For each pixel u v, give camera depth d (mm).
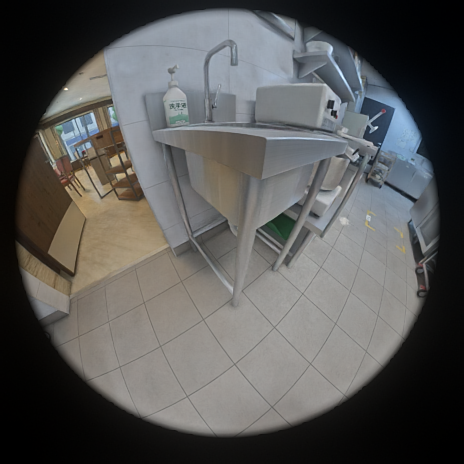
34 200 494
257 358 492
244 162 127
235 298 559
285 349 510
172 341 549
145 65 269
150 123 413
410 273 648
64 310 493
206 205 890
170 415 261
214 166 288
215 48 239
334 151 233
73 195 2018
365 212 1382
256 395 353
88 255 924
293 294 740
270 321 633
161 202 666
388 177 2166
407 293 536
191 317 657
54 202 755
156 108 386
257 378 417
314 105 381
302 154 144
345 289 709
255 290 779
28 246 464
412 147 1535
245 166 128
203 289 789
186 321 638
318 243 1037
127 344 494
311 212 638
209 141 159
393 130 1795
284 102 469
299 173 307
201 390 375
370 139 2296
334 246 1001
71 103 2265
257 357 496
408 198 1913
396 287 608
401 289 580
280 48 447
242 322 638
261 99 545
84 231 1166
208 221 993
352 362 371
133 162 467
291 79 643
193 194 773
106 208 1511
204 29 257
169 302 715
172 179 577
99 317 569
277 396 338
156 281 814
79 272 782
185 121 398
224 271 885
